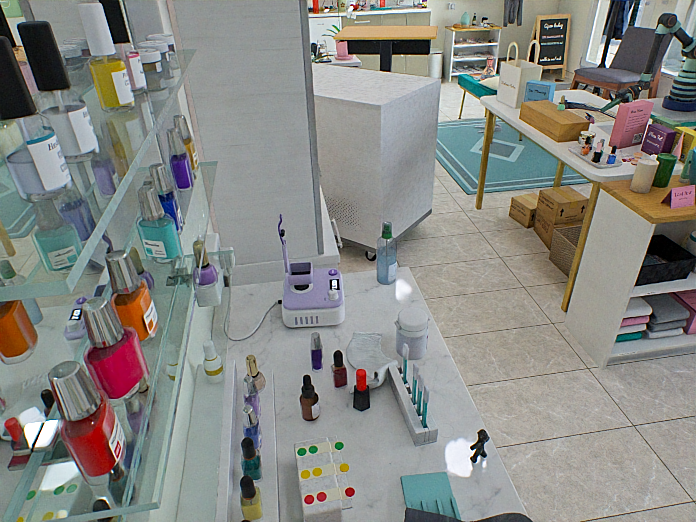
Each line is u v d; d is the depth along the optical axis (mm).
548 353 2217
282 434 828
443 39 6582
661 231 2158
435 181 3840
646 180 1855
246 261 1310
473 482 746
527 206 3133
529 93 2720
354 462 780
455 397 886
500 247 2991
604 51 4848
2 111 244
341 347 1003
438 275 2756
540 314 2448
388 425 838
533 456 1778
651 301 2171
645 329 2160
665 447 1797
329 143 2604
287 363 968
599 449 1796
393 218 2759
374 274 1221
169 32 968
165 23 938
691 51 2521
